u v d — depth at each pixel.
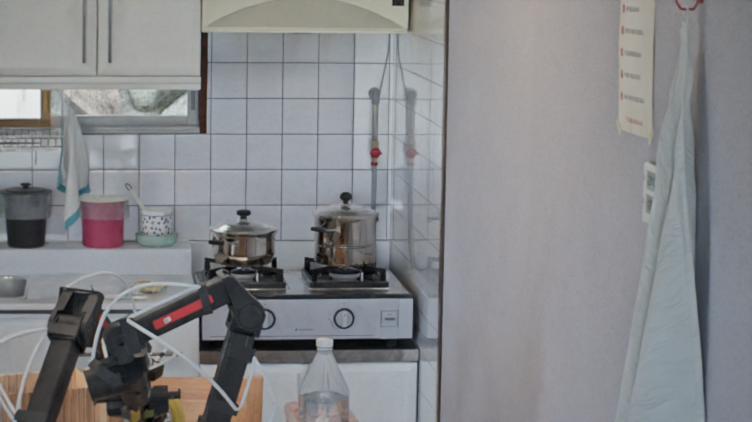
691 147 2.898
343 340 5.560
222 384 3.781
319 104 5.932
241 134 5.911
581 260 3.642
